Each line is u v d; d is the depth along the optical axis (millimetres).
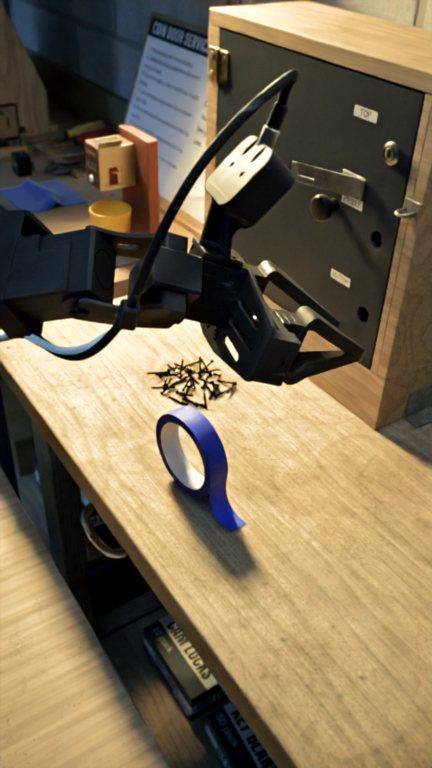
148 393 943
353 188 787
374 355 854
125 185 1217
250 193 446
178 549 732
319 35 796
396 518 777
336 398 943
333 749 573
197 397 940
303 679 620
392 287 795
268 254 972
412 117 702
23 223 500
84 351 467
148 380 967
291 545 741
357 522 771
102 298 458
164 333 1064
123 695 786
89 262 449
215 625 661
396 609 682
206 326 533
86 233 457
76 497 1171
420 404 921
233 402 934
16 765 723
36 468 1759
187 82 1364
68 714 767
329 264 872
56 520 1185
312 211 829
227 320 504
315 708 600
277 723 588
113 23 1662
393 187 749
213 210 469
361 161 776
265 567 717
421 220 735
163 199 1428
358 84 747
